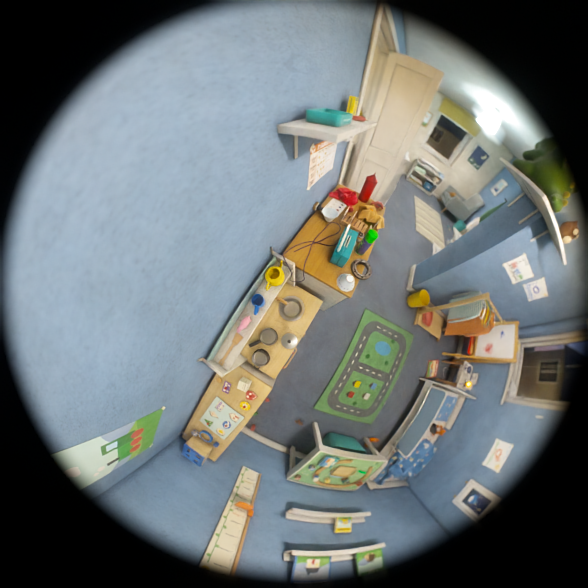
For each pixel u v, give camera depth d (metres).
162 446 0.268
